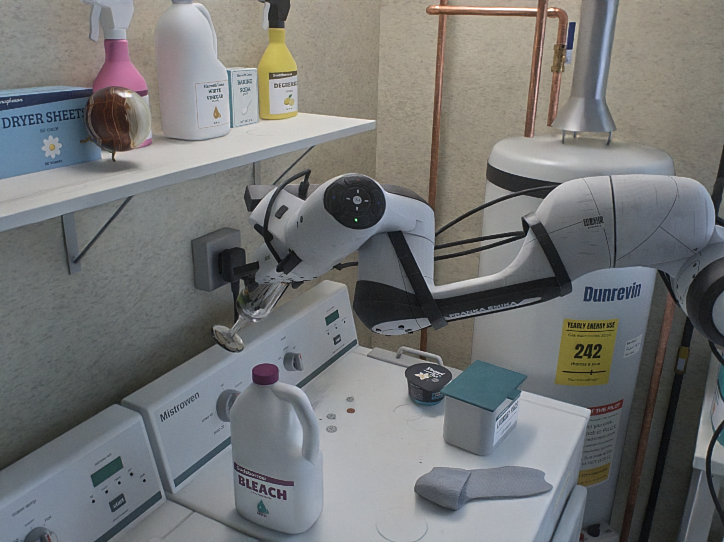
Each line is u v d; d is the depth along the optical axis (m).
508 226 1.565
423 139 2.080
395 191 0.850
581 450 1.520
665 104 1.727
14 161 0.971
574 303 1.531
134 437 1.144
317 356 1.605
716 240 0.768
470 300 0.794
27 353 1.177
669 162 1.508
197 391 1.271
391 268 0.815
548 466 1.313
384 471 1.288
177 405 1.228
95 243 1.261
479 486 1.239
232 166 1.144
